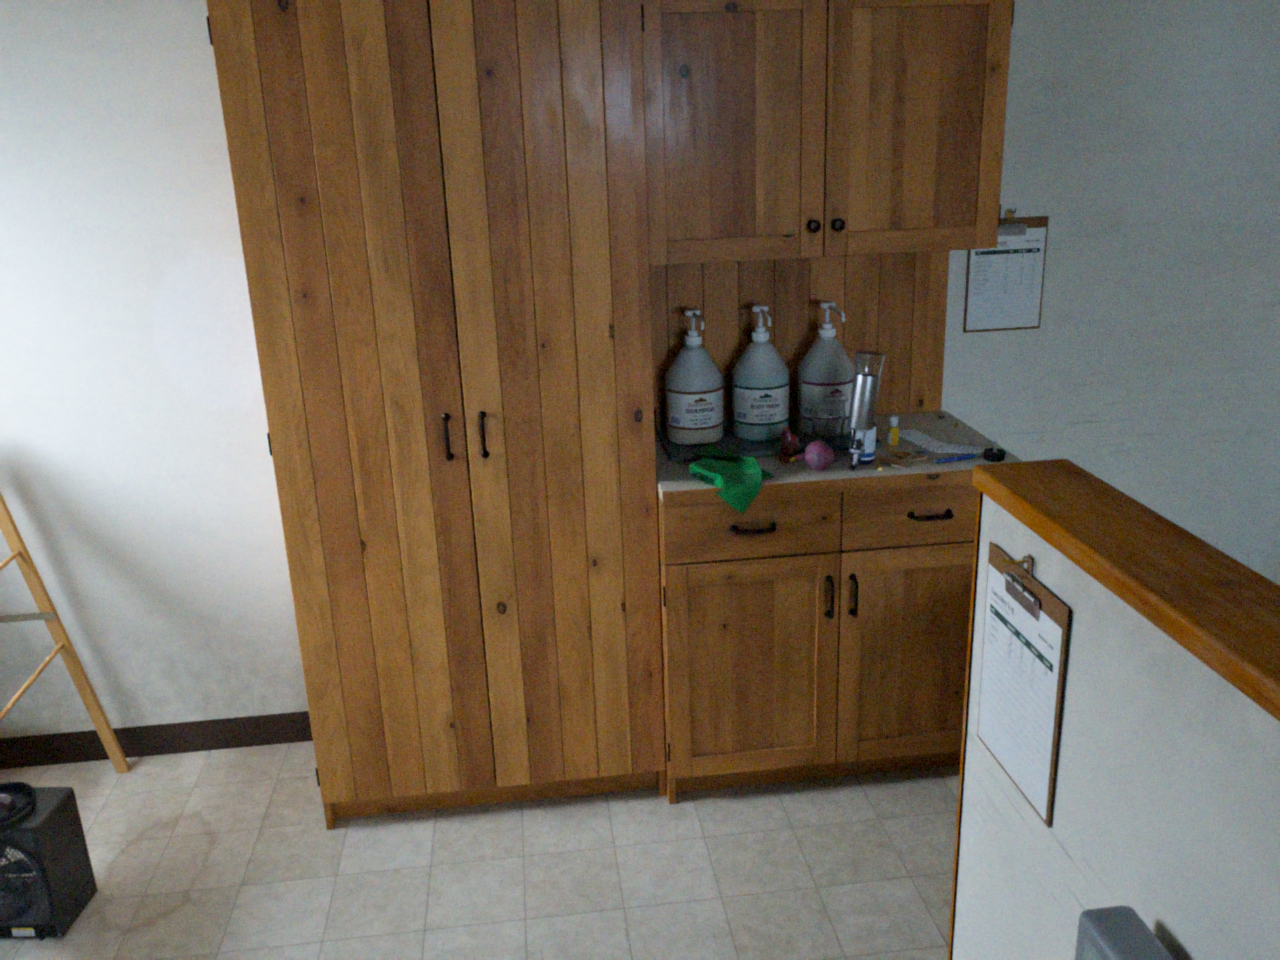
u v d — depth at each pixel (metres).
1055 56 2.935
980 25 2.587
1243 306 3.216
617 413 2.599
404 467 2.576
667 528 2.657
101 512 3.009
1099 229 3.094
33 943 2.503
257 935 2.501
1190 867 1.135
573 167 2.415
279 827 2.886
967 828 1.735
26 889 2.550
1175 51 2.968
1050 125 2.989
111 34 2.658
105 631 3.114
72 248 2.795
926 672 2.875
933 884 2.584
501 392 2.551
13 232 2.767
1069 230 3.085
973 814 1.707
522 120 2.375
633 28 2.342
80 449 2.951
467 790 2.932
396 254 2.427
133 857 2.788
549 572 2.700
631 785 2.987
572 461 2.620
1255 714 1.014
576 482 2.637
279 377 2.479
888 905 2.521
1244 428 3.338
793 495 2.635
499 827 2.852
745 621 2.768
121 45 2.668
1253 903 1.036
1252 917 1.039
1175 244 3.134
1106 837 1.302
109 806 3.004
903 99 2.618
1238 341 3.248
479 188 2.405
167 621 3.126
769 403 2.914
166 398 2.936
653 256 2.653
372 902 2.594
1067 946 1.422
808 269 3.018
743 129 2.596
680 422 2.919
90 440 2.947
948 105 2.635
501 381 2.542
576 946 2.432
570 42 2.336
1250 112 3.043
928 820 2.816
